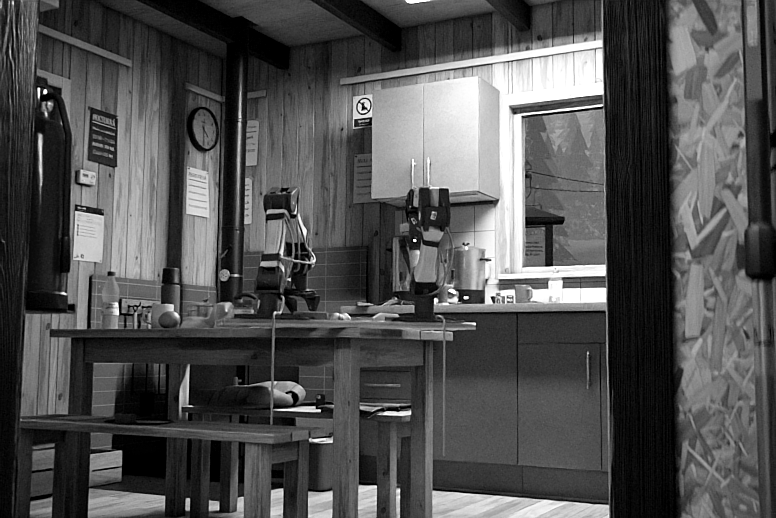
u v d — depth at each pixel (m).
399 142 5.119
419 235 3.126
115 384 5.152
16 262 1.700
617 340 1.044
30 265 1.785
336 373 2.866
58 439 3.157
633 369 1.033
